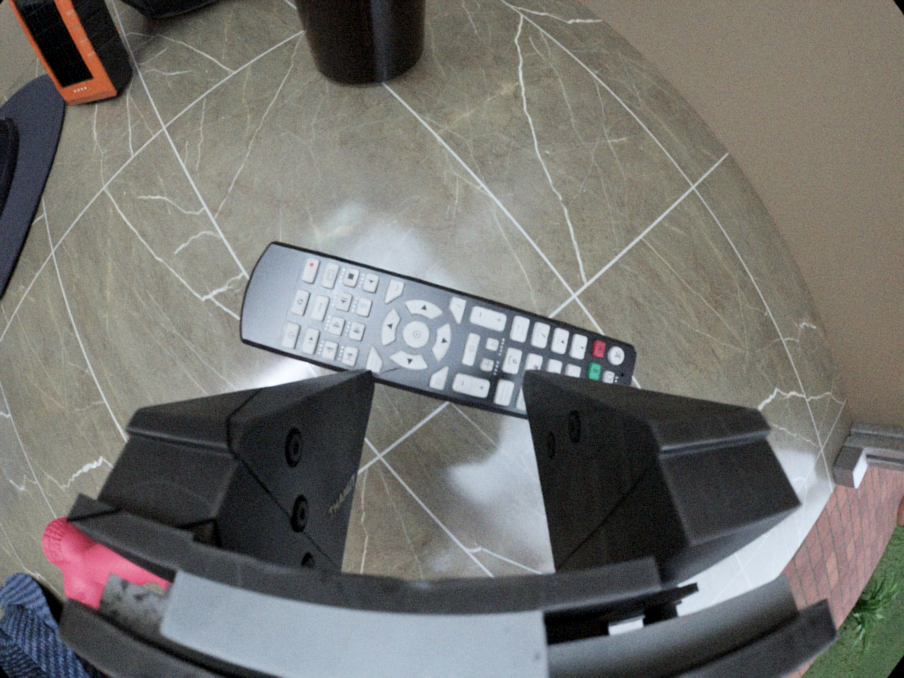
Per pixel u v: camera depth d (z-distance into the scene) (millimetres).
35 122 152
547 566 169
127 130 167
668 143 197
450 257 178
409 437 169
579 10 203
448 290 158
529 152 186
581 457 73
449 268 177
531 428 123
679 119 200
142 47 172
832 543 1085
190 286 165
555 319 180
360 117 180
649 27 178
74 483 146
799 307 198
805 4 74
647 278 186
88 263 159
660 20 166
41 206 156
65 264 157
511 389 156
